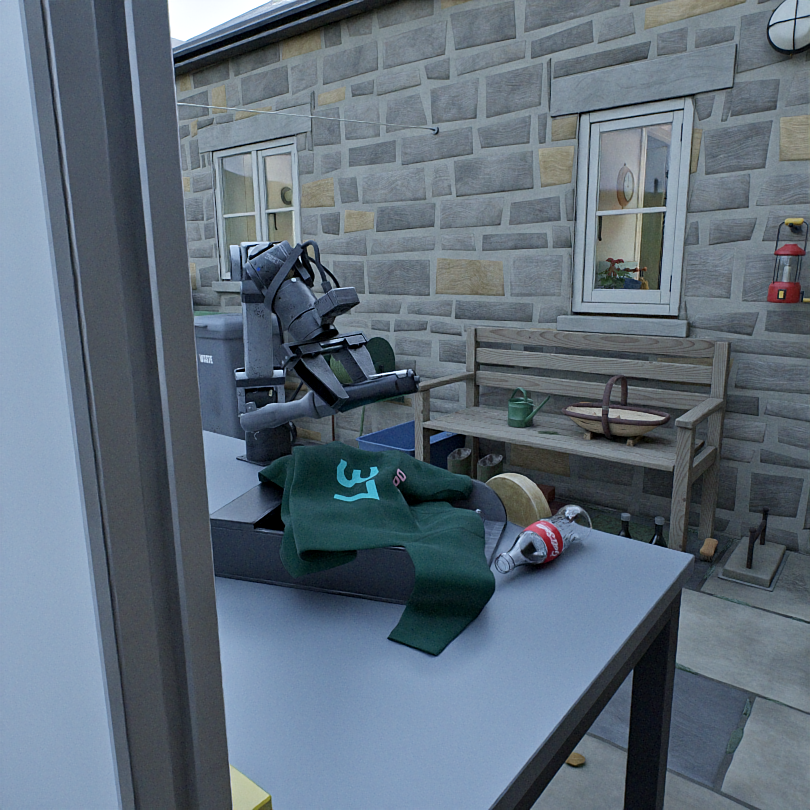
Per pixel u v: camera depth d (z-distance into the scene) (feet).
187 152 15.583
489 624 2.270
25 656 0.854
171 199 0.693
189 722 0.807
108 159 0.638
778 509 8.756
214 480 3.851
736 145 8.331
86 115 0.615
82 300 0.633
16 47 0.579
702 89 8.449
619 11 8.955
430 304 11.814
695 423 7.486
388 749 1.689
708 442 8.778
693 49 8.468
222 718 0.836
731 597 7.514
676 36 8.552
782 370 8.431
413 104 11.315
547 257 10.229
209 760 0.828
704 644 6.596
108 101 0.658
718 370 8.543
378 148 11.953
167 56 0.670
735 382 8.833
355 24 11.798
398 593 2.400
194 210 15.766
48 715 0.836
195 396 0.746
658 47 8.715
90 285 0.637
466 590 2.242
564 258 10.069
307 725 1.781
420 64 11.097
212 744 0.828
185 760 0.832
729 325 8.740
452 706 1.850
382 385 2.710
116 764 0.724
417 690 1.922
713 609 7.261
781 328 8.373
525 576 2.617
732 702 5.723
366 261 12.597
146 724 0.748
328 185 12.879
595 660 2.057
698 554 8.637
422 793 1.546
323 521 2.485
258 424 2.819
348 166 12.493
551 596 2.456
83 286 0.632
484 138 10.549
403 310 12.250
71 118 0.605
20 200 0.627
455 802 1.519
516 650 2.115
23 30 0.567
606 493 10.284
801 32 7.441
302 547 2.301
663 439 8.847
